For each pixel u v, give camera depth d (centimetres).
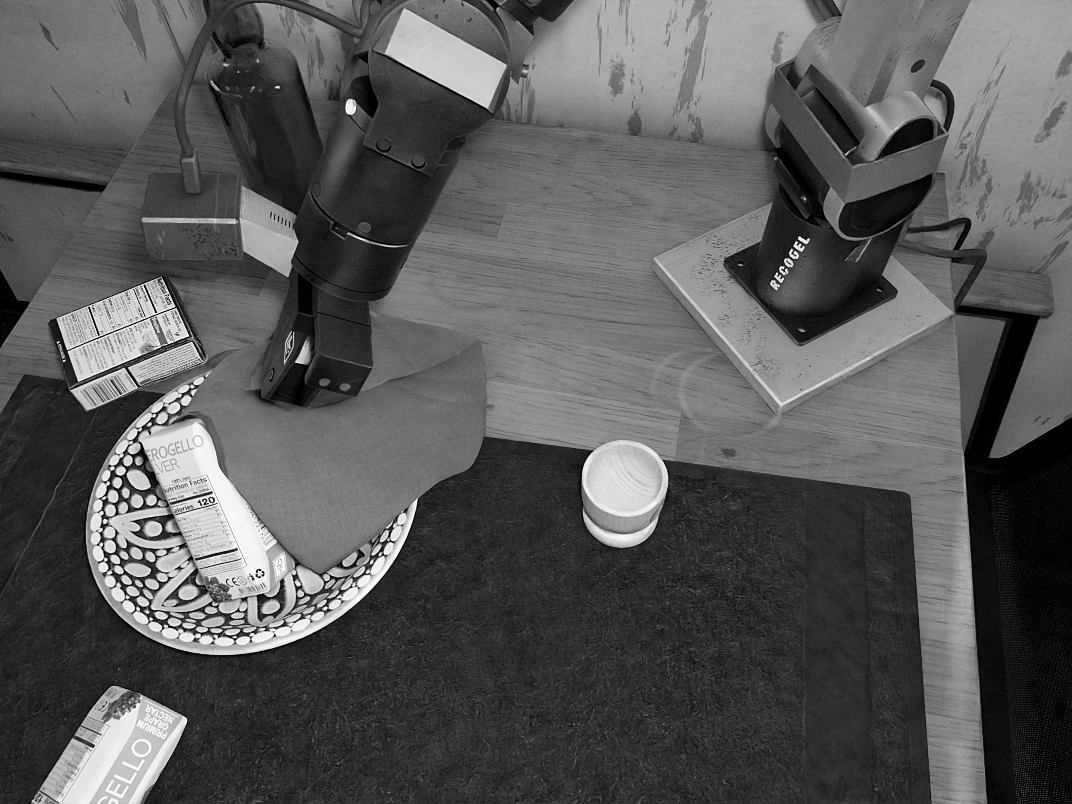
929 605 51.2
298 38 73.6
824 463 56.5
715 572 52.2
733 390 59.7
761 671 49.0
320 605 48.7
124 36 77.3
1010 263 78.7
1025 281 76.0
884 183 48.2
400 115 35.9
